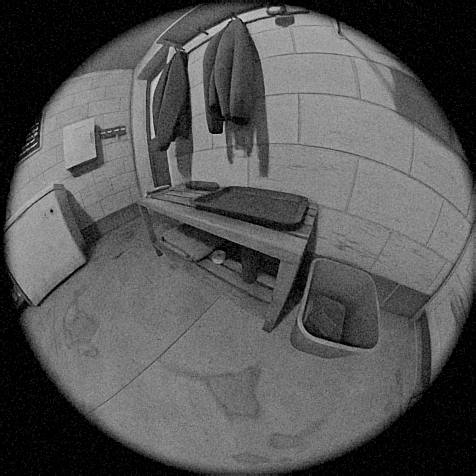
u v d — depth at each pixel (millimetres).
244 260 501
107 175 1038
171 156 831
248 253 471
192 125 603
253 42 170
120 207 1341
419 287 268
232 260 698
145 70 466
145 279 724
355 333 336
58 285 447
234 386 305
